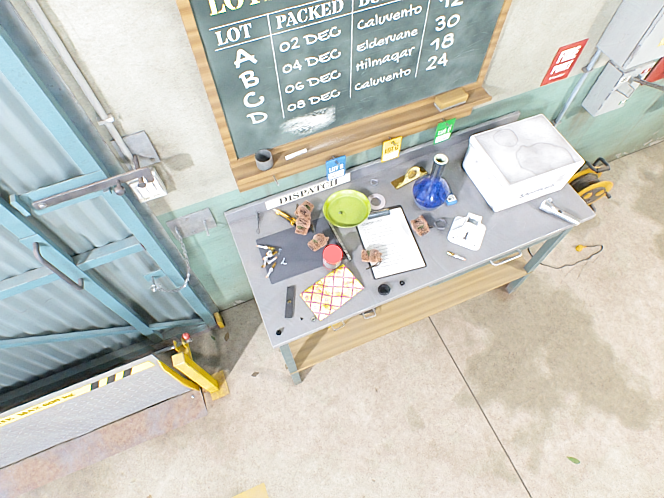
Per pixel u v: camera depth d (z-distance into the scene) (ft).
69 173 4.231
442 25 4.671
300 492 6.892
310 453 7.170
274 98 4.586
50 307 5.924
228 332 8.257
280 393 7.666
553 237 6.690
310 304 5.391
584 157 9.333
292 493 6.888
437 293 7.527
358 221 5.958
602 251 8.919
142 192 4.831
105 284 6.052
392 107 5.443
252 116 4.669
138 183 4.317
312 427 7.371
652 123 9.273
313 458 7.132
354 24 4.225
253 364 7.937
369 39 4.443
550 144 5.827
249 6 3.670
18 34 3.230
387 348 8.021
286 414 7.487
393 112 5.491
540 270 8.739
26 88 3.261
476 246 5.752
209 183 5.373
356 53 4.525
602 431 7.221
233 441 7.293
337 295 5.445
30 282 5.086
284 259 5.743
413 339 8.093
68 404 5.898
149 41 3.653
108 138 4.272
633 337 8.003
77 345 7.152
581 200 6.105
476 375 7.733
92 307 6.370
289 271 5.651
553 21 5.420
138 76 3.869
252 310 8.469
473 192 6.224
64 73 3.594
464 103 5.618
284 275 5.624
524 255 8.920
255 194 5.911
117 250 5.247
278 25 3.918
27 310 5.784
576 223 5.835
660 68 7.352
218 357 8.020
